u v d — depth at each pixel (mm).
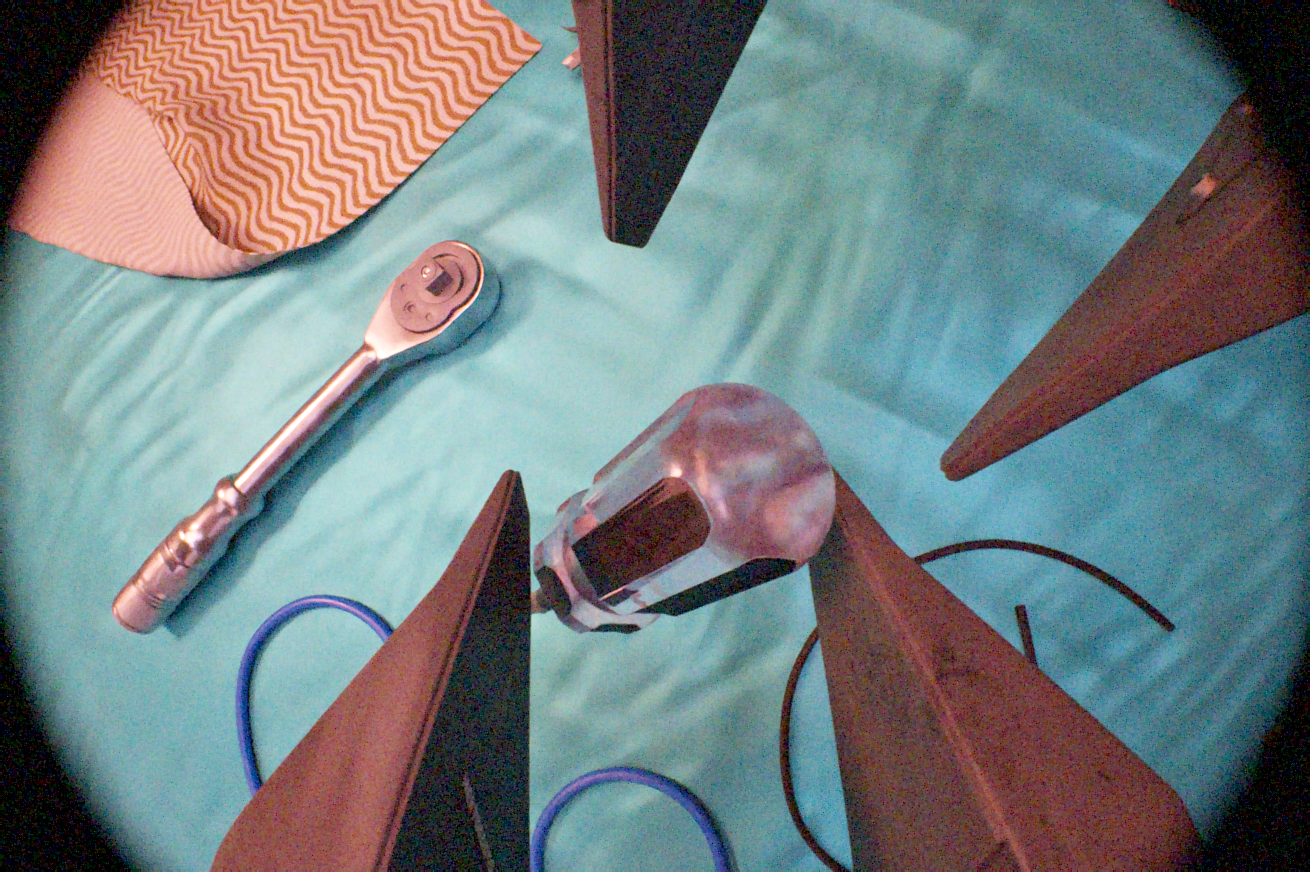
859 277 263
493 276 273
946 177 264
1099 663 227
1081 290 249
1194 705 218
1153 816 51
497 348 280
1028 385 73
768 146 277
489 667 88
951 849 62
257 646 271
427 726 67
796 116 278
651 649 252
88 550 298
